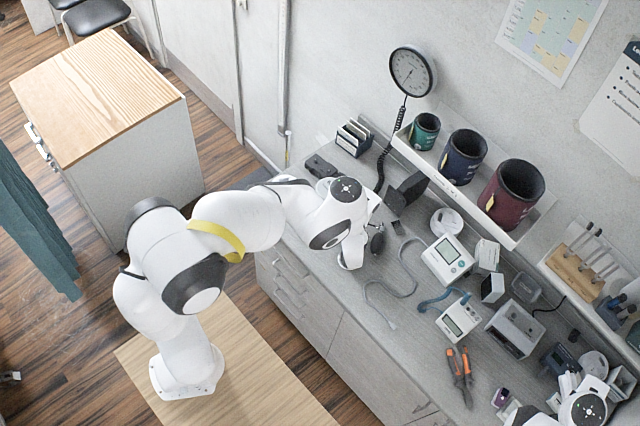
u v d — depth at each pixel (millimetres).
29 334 2131
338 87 1720
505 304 1314
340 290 1396
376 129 1661
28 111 1890
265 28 1872
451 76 1247
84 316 2208
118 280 747
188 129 2149
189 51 2690
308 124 2066
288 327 2246
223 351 1312
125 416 1967
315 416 1227
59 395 1986
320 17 1550
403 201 1439
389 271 1435
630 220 998
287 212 1036
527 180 1132
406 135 1329
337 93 1749
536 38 953
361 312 1362
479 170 1270
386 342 1316
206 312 1371
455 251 1394
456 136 1197
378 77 1505
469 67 1175
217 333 1339
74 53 2106
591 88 908
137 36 3308
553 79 978
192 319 987
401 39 1315
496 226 1136
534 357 1298
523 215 1102
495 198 1101
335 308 1517
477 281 1428
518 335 1259
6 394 1955
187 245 703
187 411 1214
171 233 708
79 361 2085
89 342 2140
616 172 968
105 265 2364
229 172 2713
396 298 1389
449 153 1175
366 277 1422
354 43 1496
